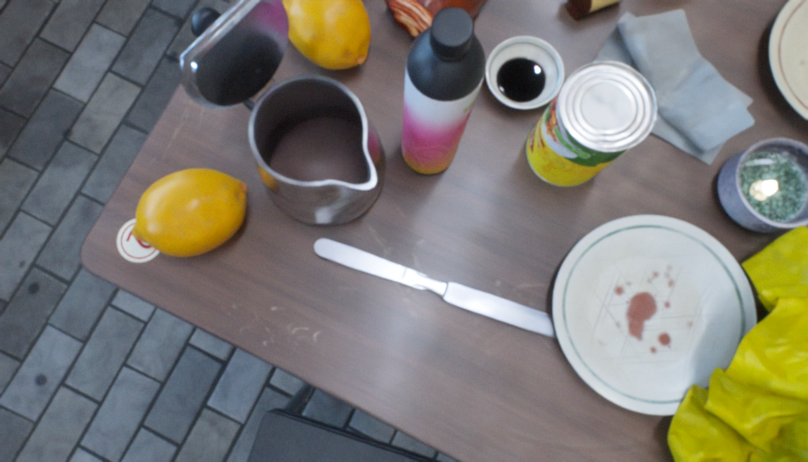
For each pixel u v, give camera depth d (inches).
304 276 19.23
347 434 29.01
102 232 19.48
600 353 18.50
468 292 18.79
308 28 18.16
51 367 47.55
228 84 14.10
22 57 52.44
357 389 18.59
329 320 18.98
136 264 19.29
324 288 19.16
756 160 19.21
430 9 18.56
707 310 18.85
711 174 19.90
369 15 20.92
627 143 15.97
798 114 20.30
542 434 18.37
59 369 47.52
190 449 46.46
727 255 18.63
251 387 47.29
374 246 19.42
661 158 20.00
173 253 17.63
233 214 17.61
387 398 18.54
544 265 19.33
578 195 19.76
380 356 18.78
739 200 18.42
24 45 52.52
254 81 14.85
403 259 19.35
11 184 50.27
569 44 20.74
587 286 18.90
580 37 20.79
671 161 19.98
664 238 18.91
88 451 46.48
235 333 18.90
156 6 53.37
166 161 19.92
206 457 46.35
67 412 46.94
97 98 51.71
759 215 18.05
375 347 18.83
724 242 19.49
